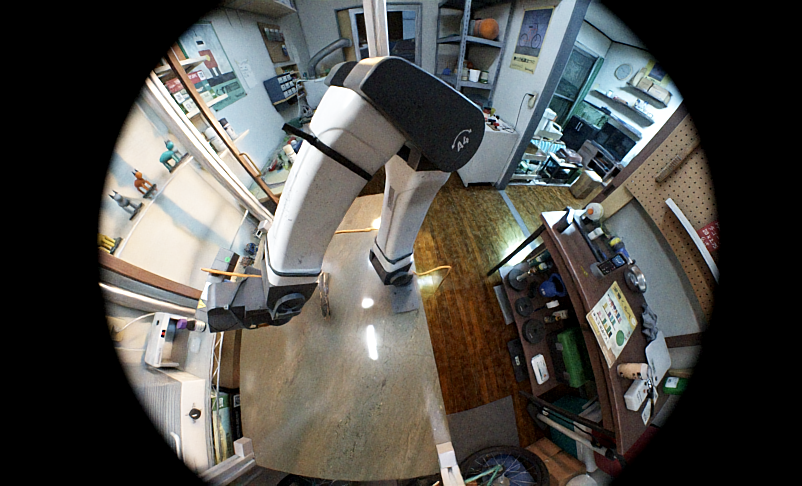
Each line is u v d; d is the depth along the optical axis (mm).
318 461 198
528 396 664
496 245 1314
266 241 135
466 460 518
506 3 534
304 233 123
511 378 812
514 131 1144
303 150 91
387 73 54
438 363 901
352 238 504
